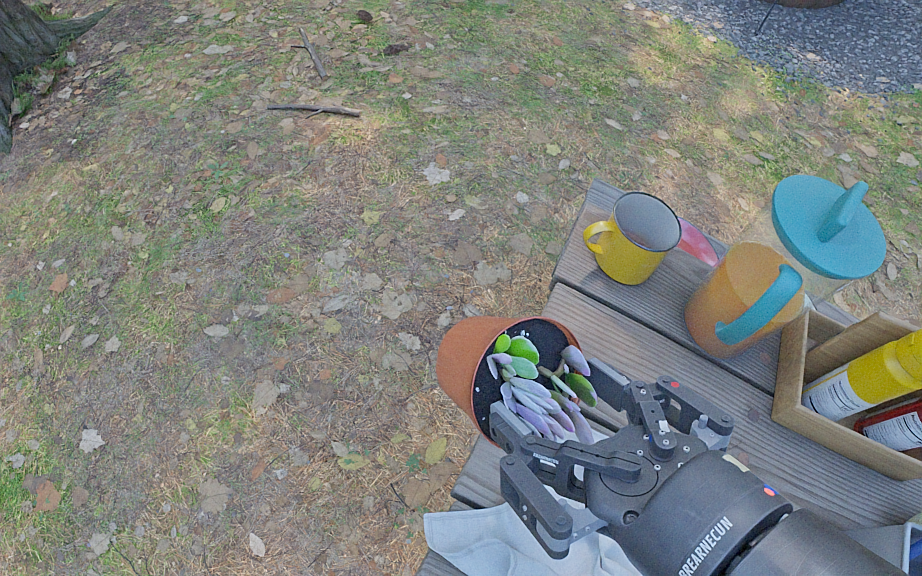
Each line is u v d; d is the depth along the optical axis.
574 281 0.618
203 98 1.785
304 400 1.354
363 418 1.339
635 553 0.234
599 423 0.568
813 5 2.107
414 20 1.963
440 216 1.568
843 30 2.055
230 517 1.246
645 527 0.226
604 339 0.590
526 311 1.451
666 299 0.612
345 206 1.581
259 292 1.470
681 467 0.225
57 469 1.277
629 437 0.279
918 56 1.978
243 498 1.263
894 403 0.515
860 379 0.454
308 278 1.488
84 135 1.734
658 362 0.581
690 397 0.293
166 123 1.740
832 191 0.416
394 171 1.636
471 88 1.798
